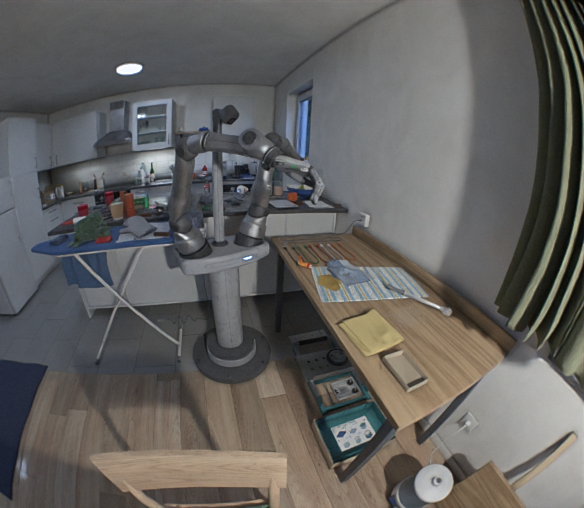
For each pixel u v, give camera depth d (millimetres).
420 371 590
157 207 1620
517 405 536
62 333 1485
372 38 1084
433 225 1040
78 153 2520
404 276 1144
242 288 2072
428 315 857
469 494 477
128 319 1813
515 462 427
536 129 422
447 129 835
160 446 921
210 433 1054
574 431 216
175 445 948
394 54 974
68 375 1148
